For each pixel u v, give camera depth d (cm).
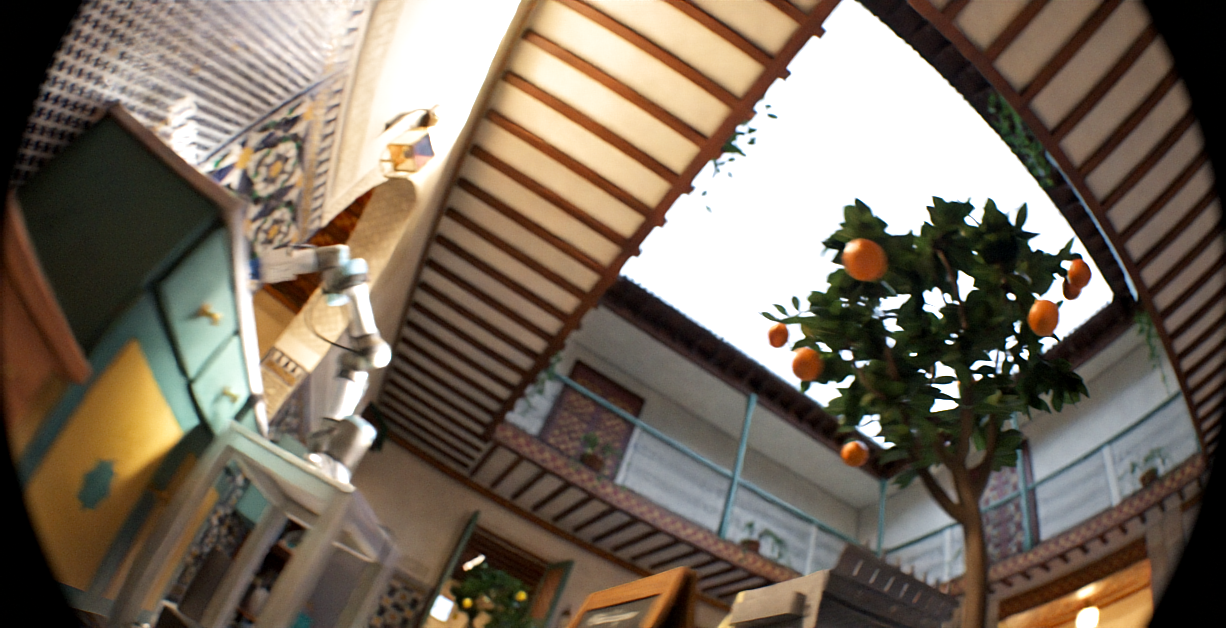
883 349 110.3
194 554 213.5
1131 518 386.7
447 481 689.4
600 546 737.4
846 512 995.0
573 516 704.9
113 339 51.9
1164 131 181.3
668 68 287.7
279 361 289.7
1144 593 445.4
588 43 290.3
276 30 101.4
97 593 59.5
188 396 85.9
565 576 626.9
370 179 226.4
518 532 695.5
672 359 878.5
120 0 49.4
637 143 326.6
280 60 111.5
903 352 110.5
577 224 382.5
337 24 124.9
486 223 406.8
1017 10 191.0
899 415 103.4
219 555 217.9
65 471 45.6
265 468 92.0
